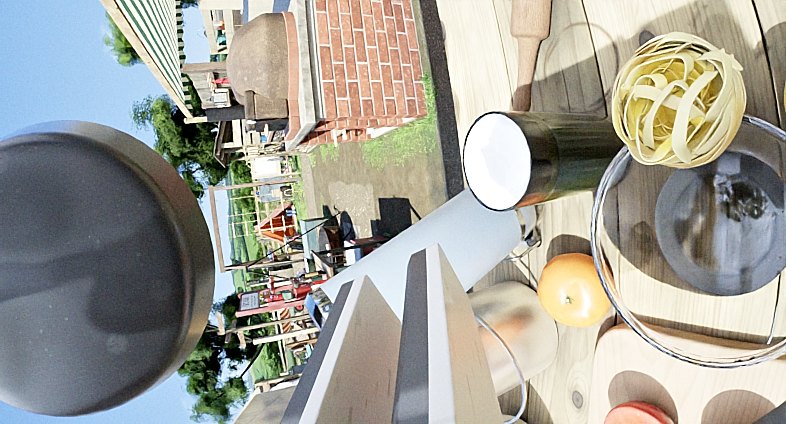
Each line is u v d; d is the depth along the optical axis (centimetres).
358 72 183.6
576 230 27.5
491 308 30.2
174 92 365.5
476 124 20.5
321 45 175.9
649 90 12.9
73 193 16.3
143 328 18.1
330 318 6.5
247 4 192.8
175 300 19.5
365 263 25.6
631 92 14.1
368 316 6.8
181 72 472.3
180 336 19.5
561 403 29.1
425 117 198.9
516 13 26.0
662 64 12.6
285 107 182.0
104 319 16.8
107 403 16.1
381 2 190.8
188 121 493.0
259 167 683.8
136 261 18.3
